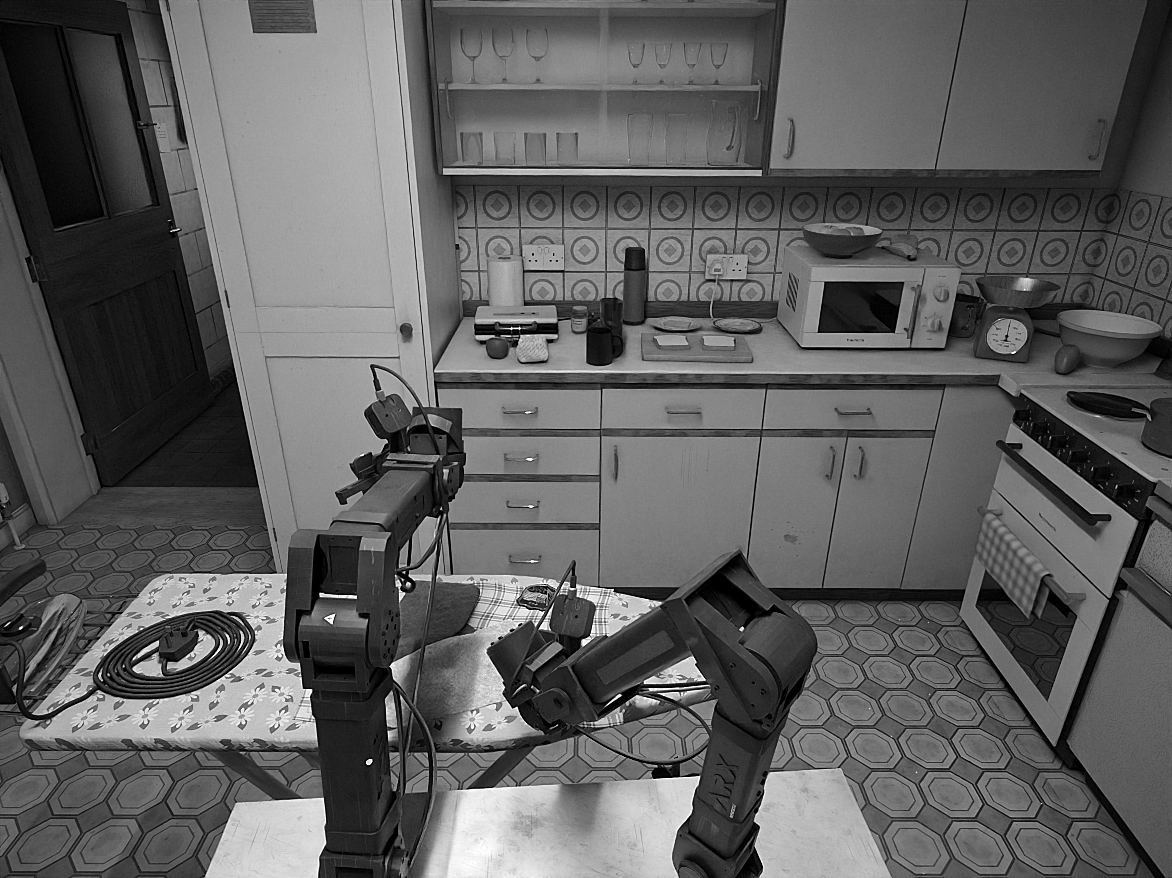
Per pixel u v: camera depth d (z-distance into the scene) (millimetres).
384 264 2122
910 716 2170
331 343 2213
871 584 2556
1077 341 2224
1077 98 2152
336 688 645
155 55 3994
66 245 3090
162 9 1850
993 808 1891
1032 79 2131
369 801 684
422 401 2291
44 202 2963
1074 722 1922
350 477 2412
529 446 2334
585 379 2215
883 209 2584
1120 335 2132
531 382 2246
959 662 2379
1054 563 1937
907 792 1933
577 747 2061
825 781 957
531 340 2257
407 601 1204
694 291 2705
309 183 2030
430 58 2125
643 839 881
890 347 2373
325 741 667
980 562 2300
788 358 2316
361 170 2016
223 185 2024
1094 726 1817
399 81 1920
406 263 2113
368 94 1937
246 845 871
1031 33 2082
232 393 4481
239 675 1071
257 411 2305
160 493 3348
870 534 2471
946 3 2052
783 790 944
